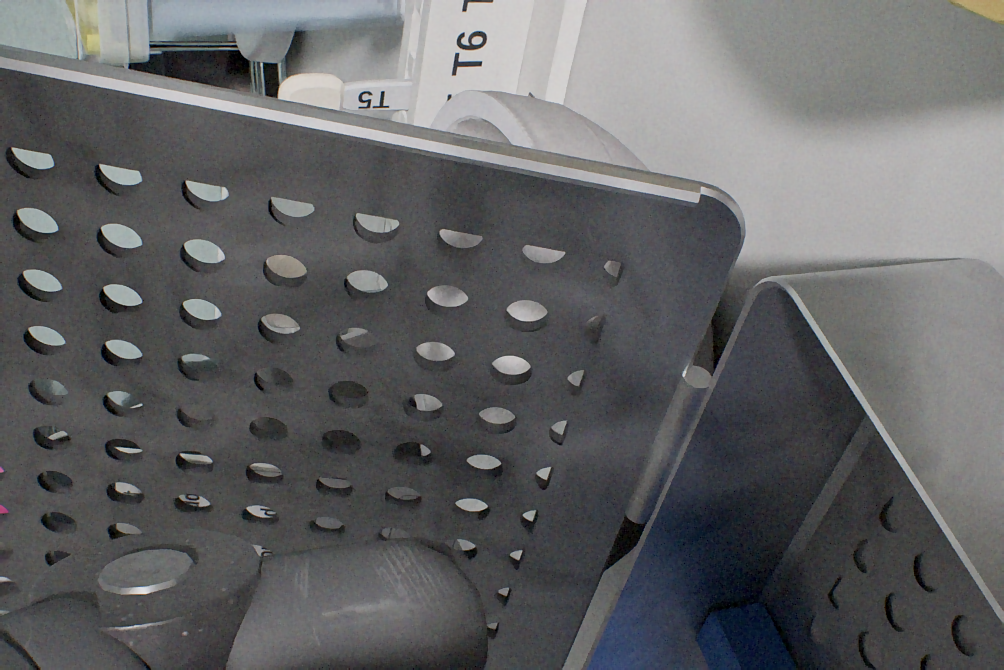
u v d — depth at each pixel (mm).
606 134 241
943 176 184
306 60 542
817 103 211
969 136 179
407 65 313
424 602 117
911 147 190
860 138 201
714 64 239
